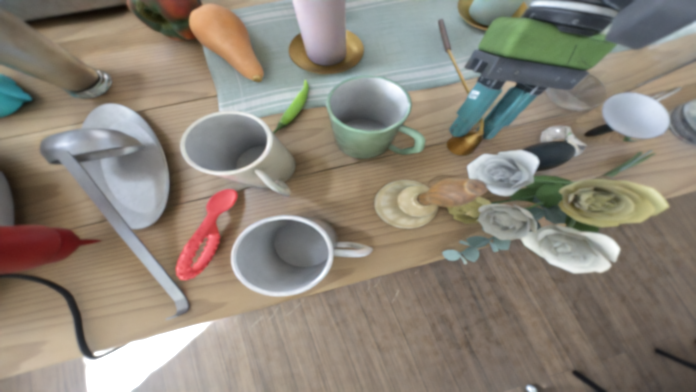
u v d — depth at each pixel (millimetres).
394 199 236
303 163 286
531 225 194
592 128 231
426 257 262
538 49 172
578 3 148
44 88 305
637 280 966
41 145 207
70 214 267
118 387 850
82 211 268
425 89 314
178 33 297
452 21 341
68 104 300
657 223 1025
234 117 206
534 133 300
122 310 244
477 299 940
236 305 247
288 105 303
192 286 251
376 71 318
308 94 307
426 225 270
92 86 298
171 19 277
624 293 954
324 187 279
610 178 226
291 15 338
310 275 201
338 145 268
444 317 922
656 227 1021
